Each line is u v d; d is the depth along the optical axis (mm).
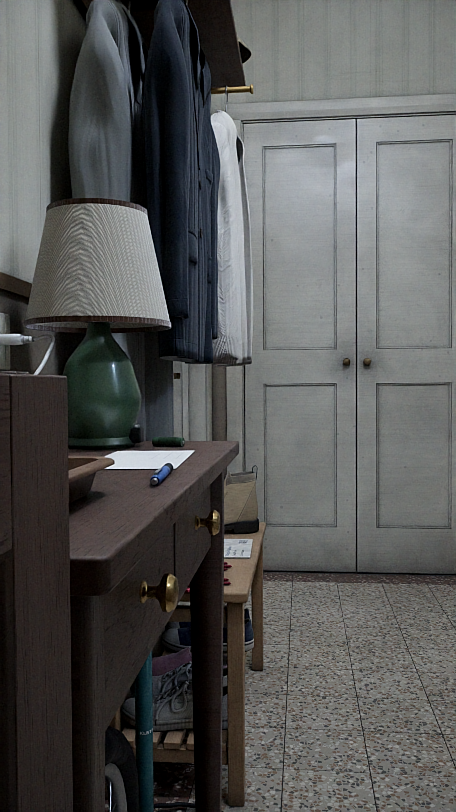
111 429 1055
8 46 1095
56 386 336
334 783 1604
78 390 1043
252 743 1786
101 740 460
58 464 339
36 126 1210
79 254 1004
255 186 3372
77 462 628
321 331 3373
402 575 3349
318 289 3368
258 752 1742
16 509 289
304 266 3372
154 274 1064
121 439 1068
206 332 1648
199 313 1504
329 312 3367
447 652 2385
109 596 532
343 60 3311
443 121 3278
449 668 2250
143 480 703
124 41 1328
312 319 3375
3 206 1075
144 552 477
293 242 3373
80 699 416
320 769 1663
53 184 1292
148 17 1844
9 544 282
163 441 1085
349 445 3365
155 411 1642
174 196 1241
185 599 1505
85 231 1010
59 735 339
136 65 1434
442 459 3335
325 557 3393
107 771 871
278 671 2234
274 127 3355
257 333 3392
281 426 3405
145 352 1631
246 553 1824
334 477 3388
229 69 2151
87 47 1238
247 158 3372
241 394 3394
